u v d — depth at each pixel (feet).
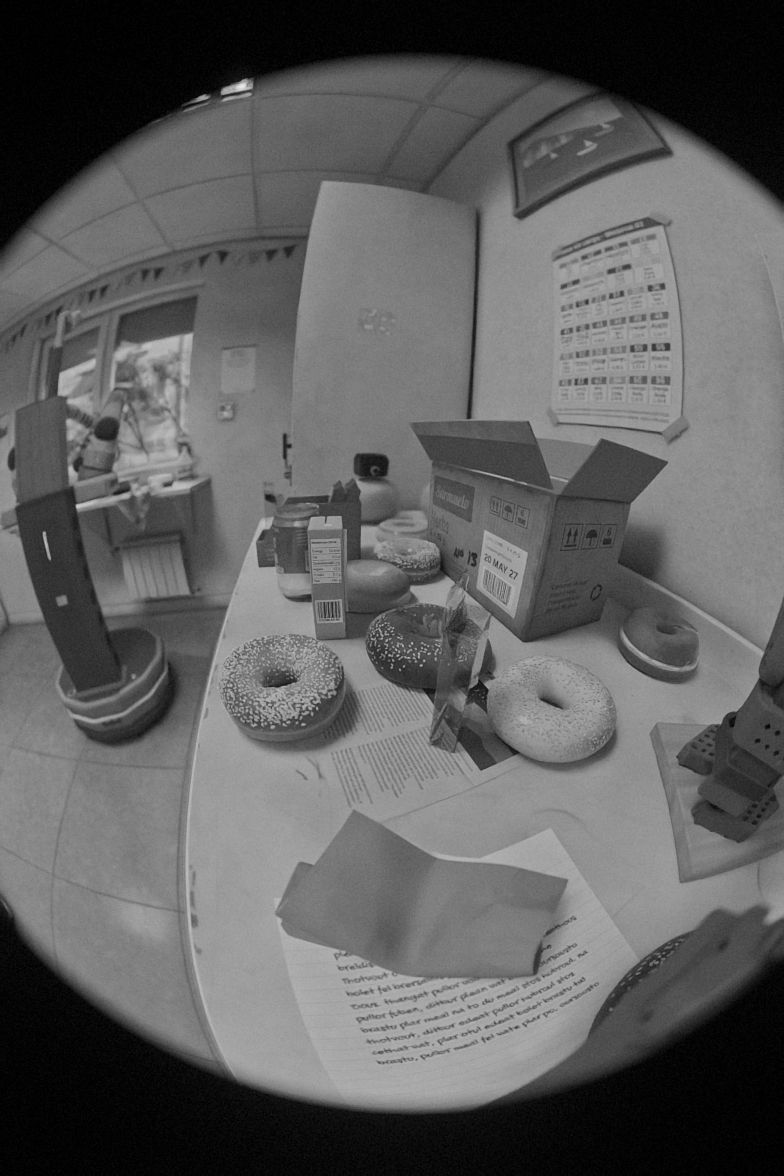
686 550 1.167
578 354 1.524
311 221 3.388
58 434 1.782
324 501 1.804
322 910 0.314
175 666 4.811
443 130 1.077
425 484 3.008
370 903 0.354
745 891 0.193
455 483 1.477
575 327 1.469
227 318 4.359
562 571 1.083
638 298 0.988
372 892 0.376
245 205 2.366
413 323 2.308
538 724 0.657
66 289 1.896
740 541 0.890
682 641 0.893
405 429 2.727
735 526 0.905
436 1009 0.184
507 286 1.925
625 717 0.800
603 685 0.769
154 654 3.793
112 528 5.171
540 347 1.822
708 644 0.994
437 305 2.277
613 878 0.382
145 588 5.635
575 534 1.036
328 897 0.340
